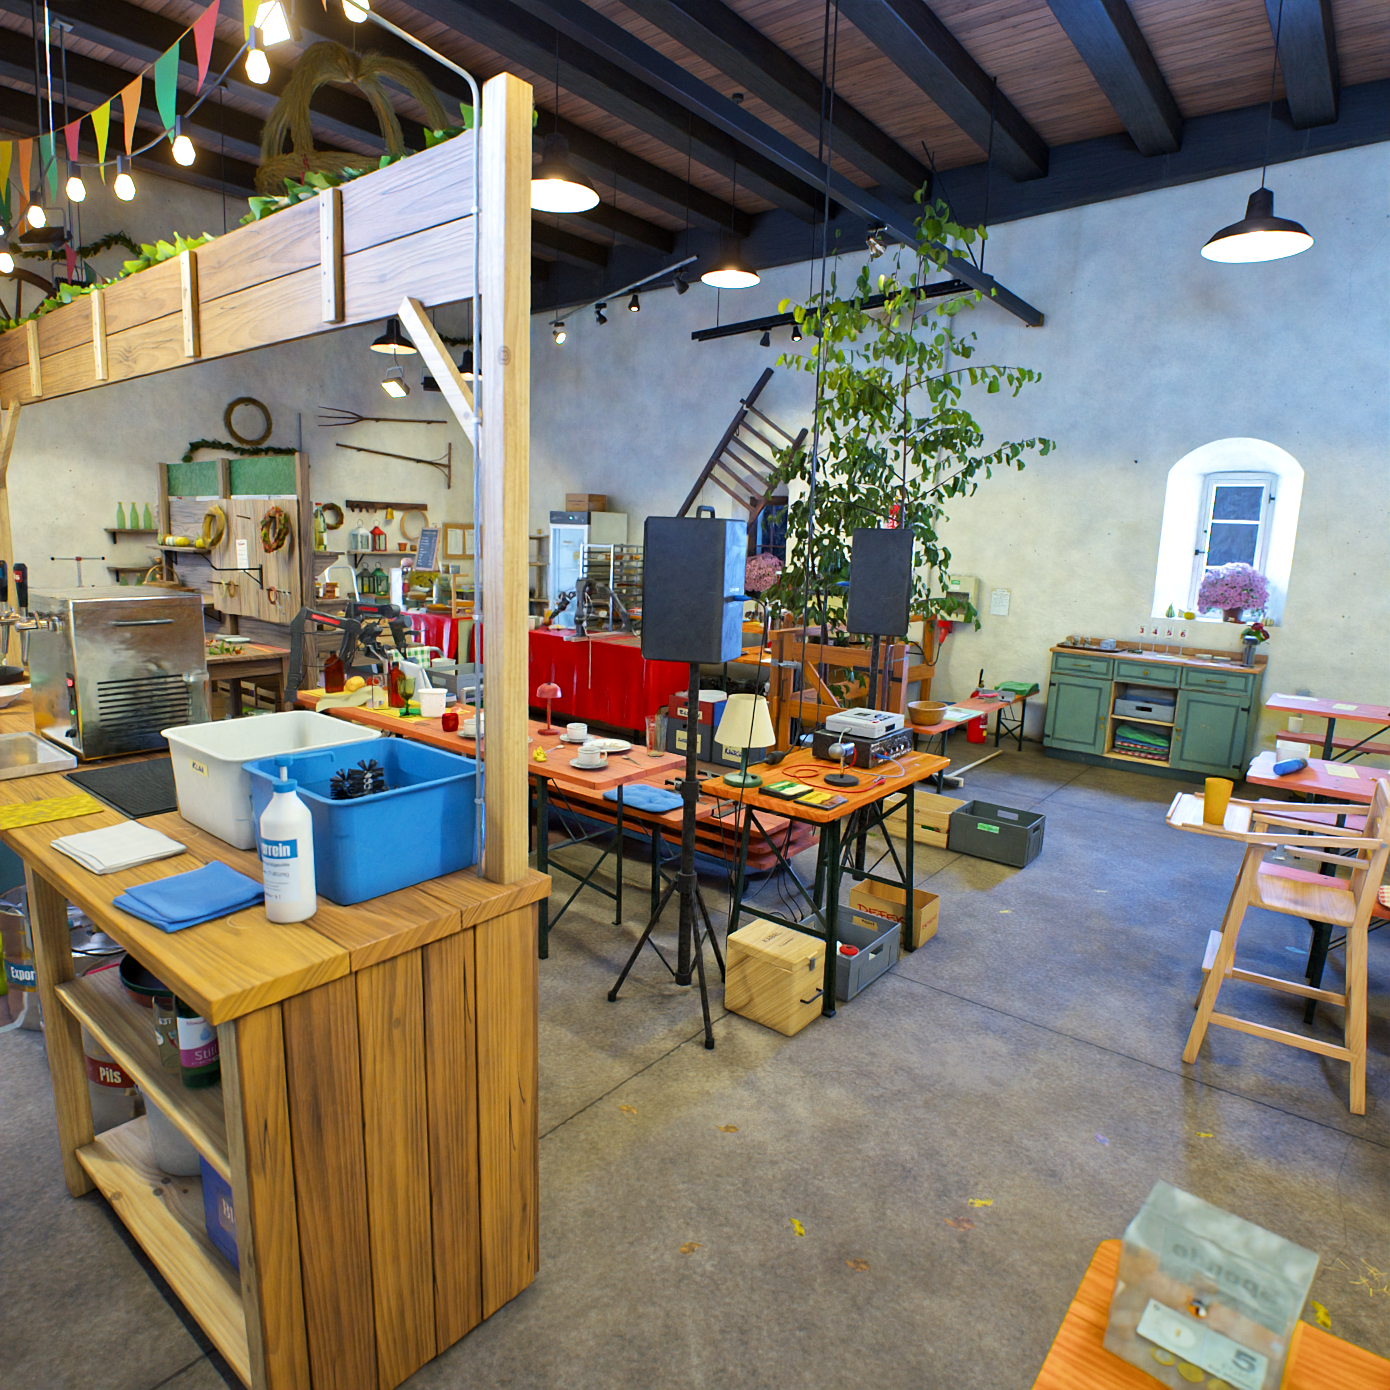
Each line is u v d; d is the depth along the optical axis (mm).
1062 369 6828
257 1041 1296
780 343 8379
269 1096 1323
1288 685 6125
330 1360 1473
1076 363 6758
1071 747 6647
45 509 7334
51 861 1686
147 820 1939
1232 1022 2709
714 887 4092
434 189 1651
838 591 5129
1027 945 3597
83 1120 2048
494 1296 1770
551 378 10358
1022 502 7137
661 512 9527
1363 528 5745
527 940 1706
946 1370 1711
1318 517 5896
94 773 2246
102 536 7705
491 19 4780
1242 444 6201
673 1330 1786
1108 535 6756
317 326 1959
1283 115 5625
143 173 7534
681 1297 1867
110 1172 1974
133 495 7852
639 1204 2131
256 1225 1334
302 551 5313
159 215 7686
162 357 2493
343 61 4477
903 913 3559
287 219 1989
